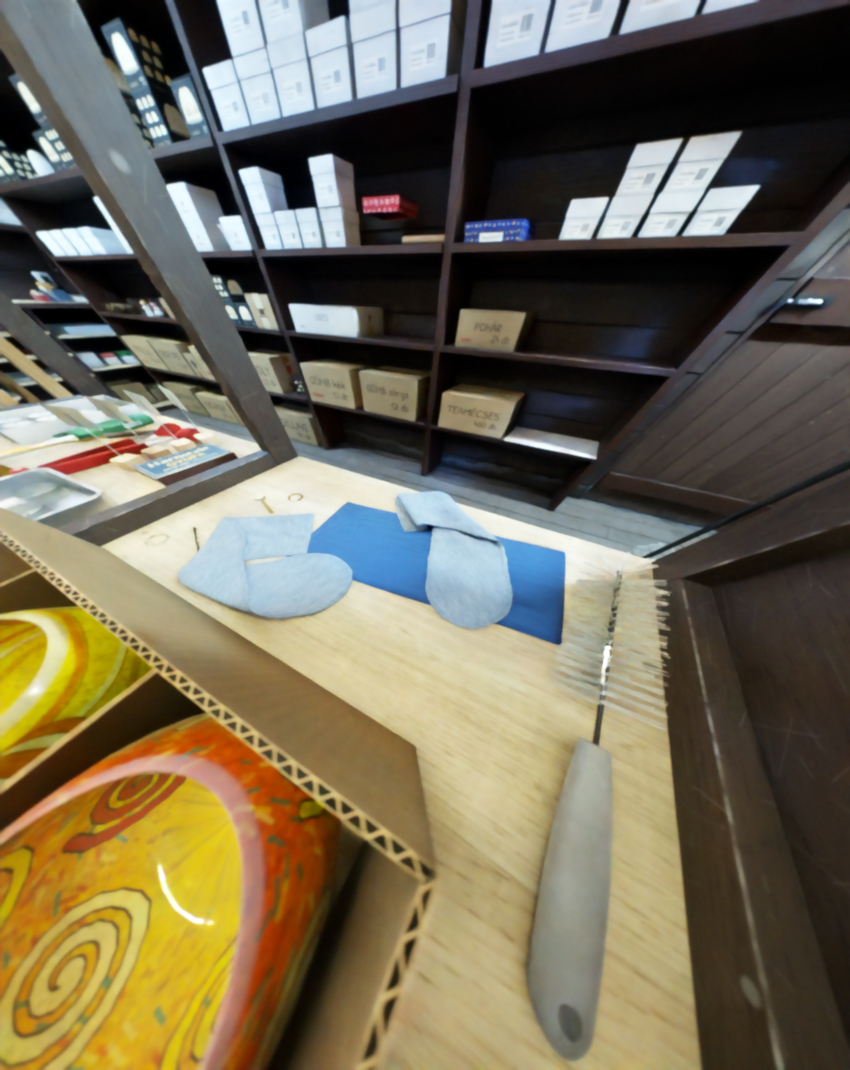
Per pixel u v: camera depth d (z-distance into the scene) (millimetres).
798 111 518
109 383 2177
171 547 252
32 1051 69
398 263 991
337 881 109
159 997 82
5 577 199
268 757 68
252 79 665
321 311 1070
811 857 100
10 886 80
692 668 161
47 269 1770
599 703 142
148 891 101
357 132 699
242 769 80
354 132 700
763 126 542
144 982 84
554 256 747
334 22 552
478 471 1675
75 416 285
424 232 892
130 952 89
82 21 130
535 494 1540
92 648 108
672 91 526
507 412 1071
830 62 453
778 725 128
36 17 122
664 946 102
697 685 153
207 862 108
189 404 2289
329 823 86
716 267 699
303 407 1871
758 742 131
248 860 64
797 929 92
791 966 86
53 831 89
